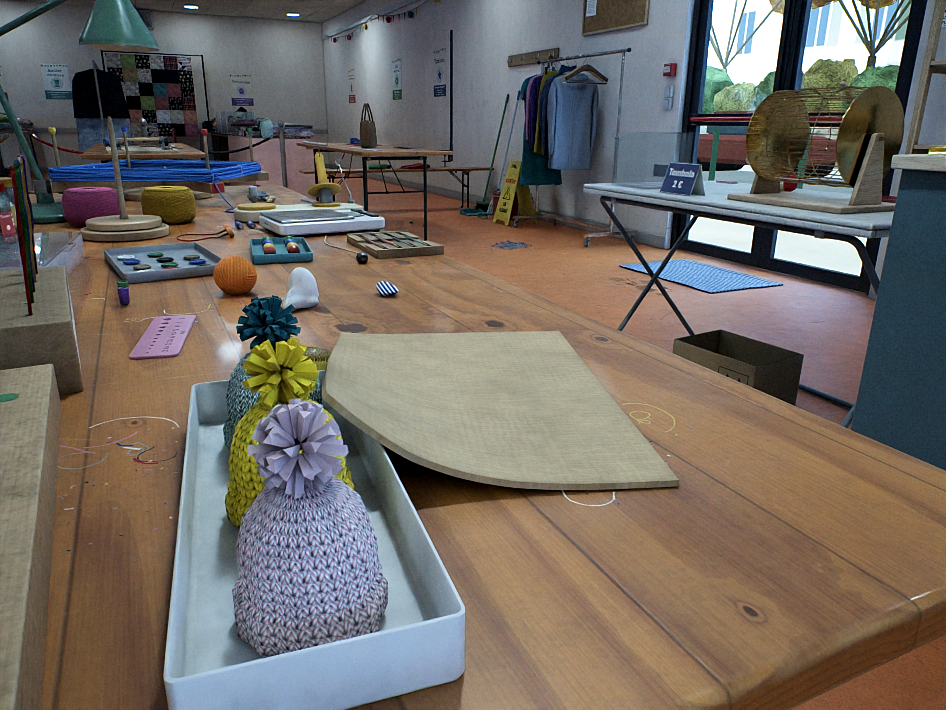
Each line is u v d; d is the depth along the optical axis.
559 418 0.467
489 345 0.620
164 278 0.874
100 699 0.242
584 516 0.359
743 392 0.528
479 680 0.252
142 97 12.804
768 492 0.384
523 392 0.511
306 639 0.247
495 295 0.819
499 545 0.333
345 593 0.251
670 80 5.294
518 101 7.381
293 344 0.330
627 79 5.743
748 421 0.476
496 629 0.278
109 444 0.432
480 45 7.996
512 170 6.785
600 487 0.383
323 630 0.248
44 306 0.533
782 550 0.332
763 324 3.482
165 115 13.034
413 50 9.832
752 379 2.283
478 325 0.696
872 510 0.367
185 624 0.269
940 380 1.507
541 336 0.648
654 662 0.262
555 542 0.336
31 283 0.543
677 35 5.168
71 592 0.297
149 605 0.289
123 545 0.330
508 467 0.393
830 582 0.309
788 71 4.427
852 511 0.366
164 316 0.706
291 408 0.246
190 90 13.111
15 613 0.234
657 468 0.400
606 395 0.507
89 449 0.425
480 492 0.381
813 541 0.339
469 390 0.511
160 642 0.269
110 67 12.448
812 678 0.270
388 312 0.740
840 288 4.282
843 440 0.449
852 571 0.316
